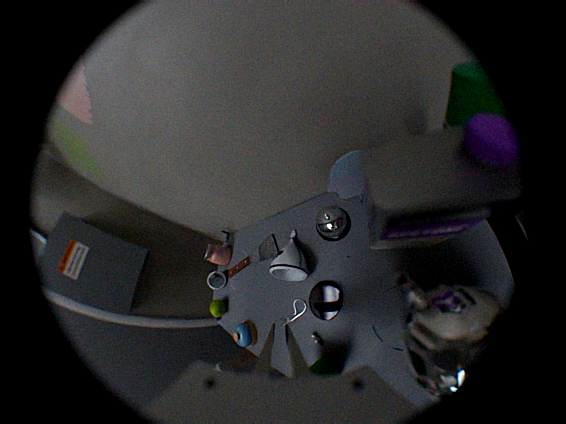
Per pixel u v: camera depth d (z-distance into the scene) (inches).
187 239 22.70
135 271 10.22
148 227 16.19
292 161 8.45
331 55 2.62
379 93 3.54
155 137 5.48
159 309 11.91
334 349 4.25
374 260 5.78
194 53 2.18
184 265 19.90
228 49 2.42
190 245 22.79
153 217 17.61
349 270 6.62
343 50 2.30
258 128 6.23
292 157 8.14
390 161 2.18
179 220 19.19
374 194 2.26
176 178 9.52
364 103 4.26
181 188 10.92
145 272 12.93
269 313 8.79
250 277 12.98
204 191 11.54
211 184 10.62
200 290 20.22
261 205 13.91
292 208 13.65
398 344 2.34
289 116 5.57
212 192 11.73
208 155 7.71
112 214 10.42
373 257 5.91
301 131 6.36
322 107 4.95
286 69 3.42
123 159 6.09
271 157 8.18
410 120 4.07
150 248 15.34
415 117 3.77
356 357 3.22
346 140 6.52
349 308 5.32
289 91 4.37
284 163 8.64
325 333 5.24
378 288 4.82
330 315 5.51
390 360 2.03
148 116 4.06
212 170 9.06
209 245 16.64
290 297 8.46
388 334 3.02
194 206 14.35
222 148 7.32
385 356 2.34
